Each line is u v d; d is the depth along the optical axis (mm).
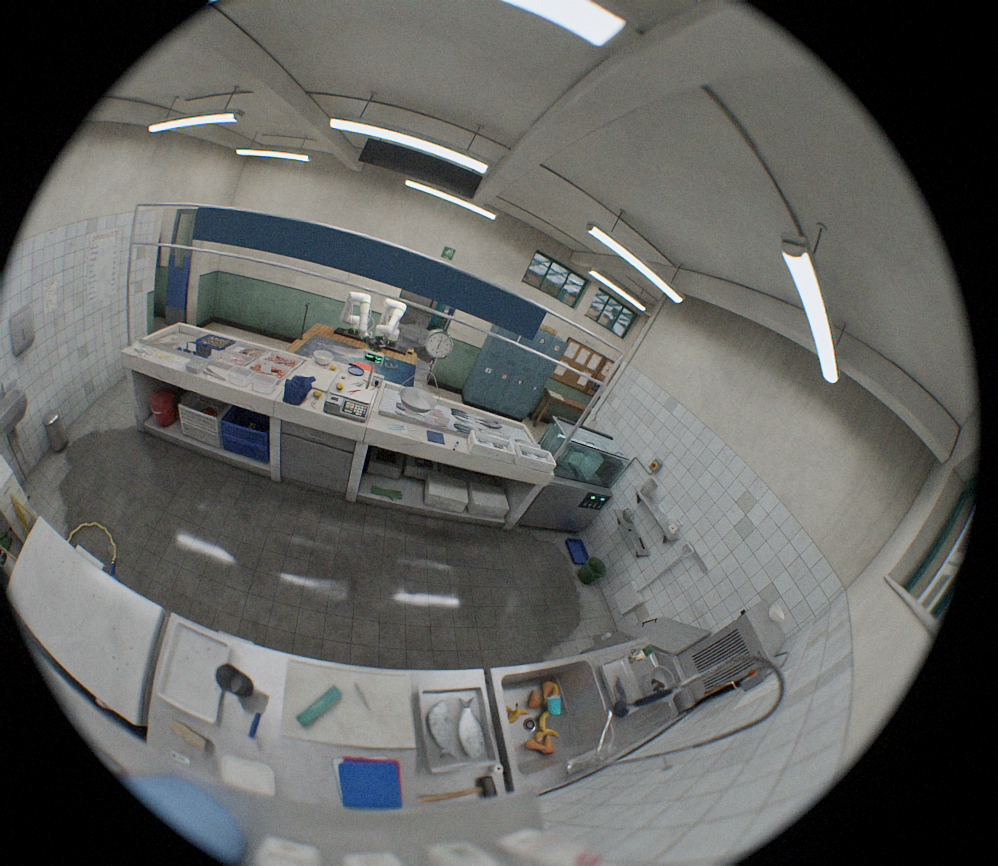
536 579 2739
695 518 2173
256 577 1574
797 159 278
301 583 1739
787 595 1129
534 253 4263
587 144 1123
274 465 2215
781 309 1238
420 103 1181
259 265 3532
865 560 611
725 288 1717
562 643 2183
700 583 1893
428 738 714
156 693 290
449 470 3460
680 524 2200
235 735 387
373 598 1929
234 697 507
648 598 2326
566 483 2948
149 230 1414
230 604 1306
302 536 2049
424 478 3129
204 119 677
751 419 1860
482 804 242
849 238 321
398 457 3034
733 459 1960
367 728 659
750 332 1935
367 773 504
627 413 3359
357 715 688
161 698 282
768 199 596
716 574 1786
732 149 502
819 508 1114
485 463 2492
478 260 4230
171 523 1406
